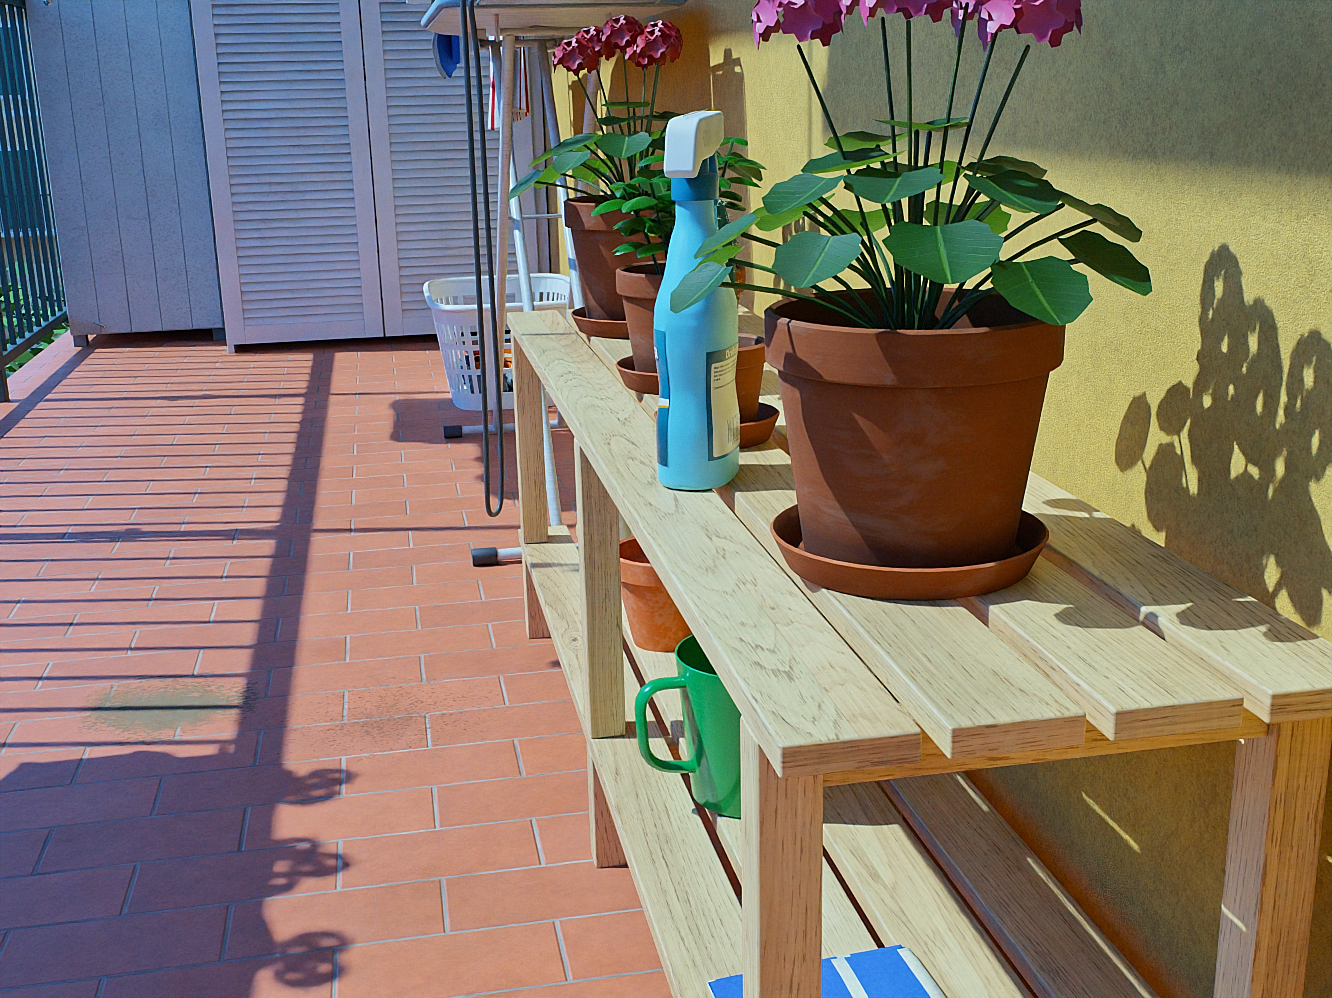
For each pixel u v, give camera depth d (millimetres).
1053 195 796
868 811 1250
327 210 4299
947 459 828
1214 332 919
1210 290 920
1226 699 712
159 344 4556
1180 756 999
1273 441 866
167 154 4408
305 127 4229
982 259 759
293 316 4364
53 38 4264
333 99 4223
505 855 1468
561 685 1882
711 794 1245
